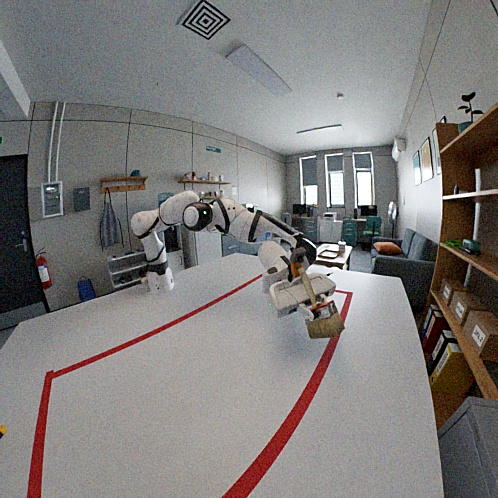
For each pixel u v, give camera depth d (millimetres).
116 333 418
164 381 293
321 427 189
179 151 2745
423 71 726
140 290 764
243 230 587
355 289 697
